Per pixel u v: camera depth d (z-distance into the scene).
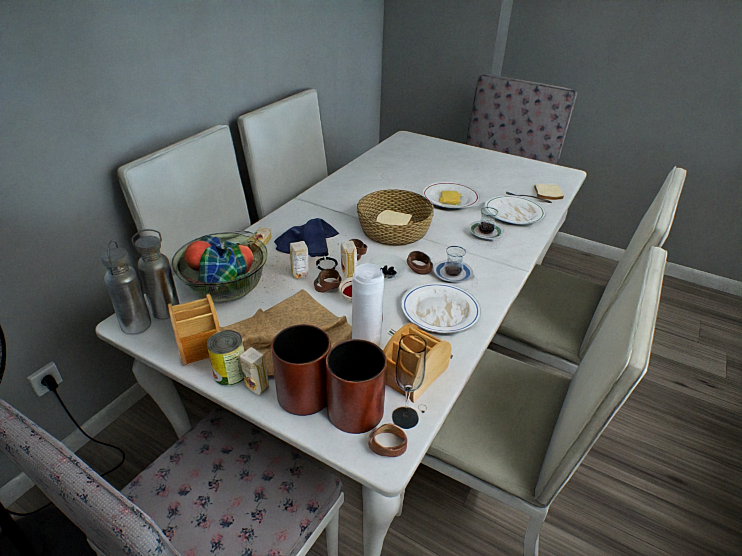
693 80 2.379
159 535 0.703
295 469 1.325
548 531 1.680
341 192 1.940
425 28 2.709
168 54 1.710
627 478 1.843
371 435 1.043
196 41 1.790
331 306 1.393
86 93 1.513
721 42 2.259
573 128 2.752
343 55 2.581
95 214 1.664
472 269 1.548
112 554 0.871
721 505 1.766
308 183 2.381
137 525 0.686
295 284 1.470
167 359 1.221
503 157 2.243
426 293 1.426
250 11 1.960
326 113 2.614
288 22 2.160
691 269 2.798
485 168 2.145
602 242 2.984
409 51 2.816
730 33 2.228
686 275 2.820
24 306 1.556
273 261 1.561
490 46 2.588
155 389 1.435
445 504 1.748
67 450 0.789
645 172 2.679
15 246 1.476
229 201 1.985
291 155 2.235
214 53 1.875
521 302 1.896
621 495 1.789
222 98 1.977
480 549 1.629
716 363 2.321
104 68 1.536
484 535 1.665
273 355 1.029
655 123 2.544
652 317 1.064
